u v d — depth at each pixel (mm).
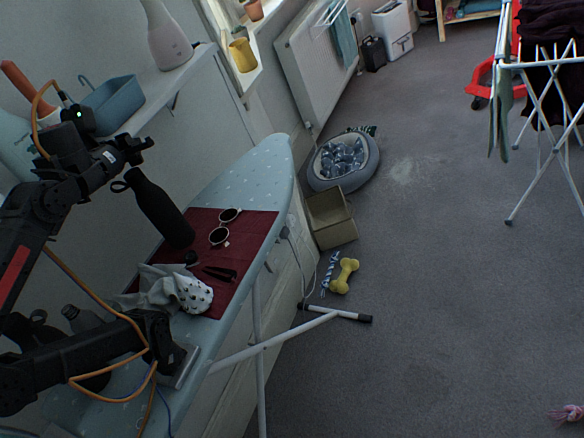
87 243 962
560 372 1304
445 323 1561
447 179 2093
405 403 1409
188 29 1204
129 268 1071
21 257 519
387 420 1391
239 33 1794
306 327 1483
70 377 577
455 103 2525
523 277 1578
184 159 1222
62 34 879
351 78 3235
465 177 2058
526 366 1354
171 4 1142
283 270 1757
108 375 826
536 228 1709
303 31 2316
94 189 624
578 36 1240
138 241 1092
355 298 1785
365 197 2213
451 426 1309
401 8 2973
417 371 1472
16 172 720
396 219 2024
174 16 1154
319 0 2499
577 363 1304
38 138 559
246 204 1093
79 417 793
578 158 1888
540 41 1273
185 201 1236
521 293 1536
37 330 711
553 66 1841
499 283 1597
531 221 1742
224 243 1004
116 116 826
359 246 1985
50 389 899
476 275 1657
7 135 691
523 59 1831
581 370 1286
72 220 927
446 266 1736
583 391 1244
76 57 911
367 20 3157
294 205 1943
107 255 1011
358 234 2003
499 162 2048
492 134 1572
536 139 2069
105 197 998
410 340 1563
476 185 1995
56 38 869
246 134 1482
